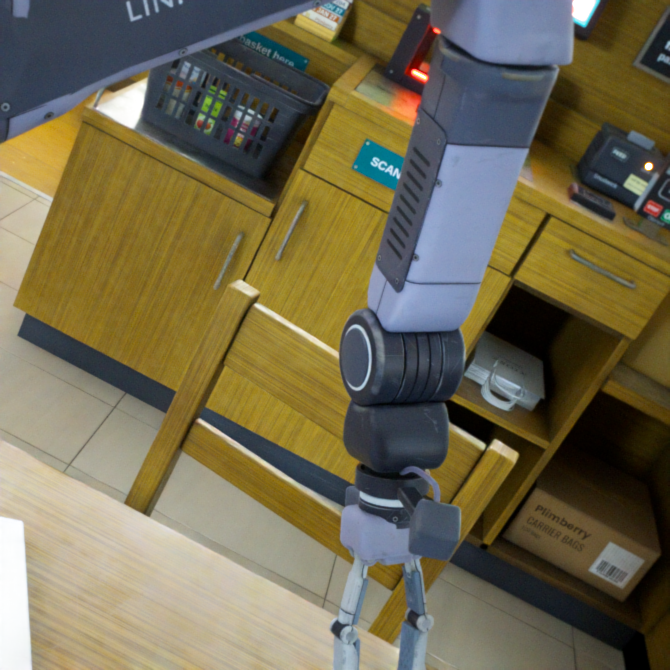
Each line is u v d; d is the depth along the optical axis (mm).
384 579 1373
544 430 2513
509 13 510
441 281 606
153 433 2609
